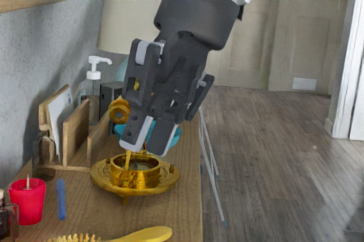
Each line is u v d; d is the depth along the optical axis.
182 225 0.781
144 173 0.845
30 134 0.993
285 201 2.826
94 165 0.895
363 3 3.796
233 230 2.449
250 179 3.100
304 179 3.172
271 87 5.682
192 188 0.921
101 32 1.282
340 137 4.098
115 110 0.750
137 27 1.236
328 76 5.660
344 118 4.052
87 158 0.947
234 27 5.524
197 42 0.506
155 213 0.813
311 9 5.453
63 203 0.795
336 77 4.196
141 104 0.466
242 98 5.214
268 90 5.692
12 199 0.728
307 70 5.653
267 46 5.569
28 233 0.719
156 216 0.803
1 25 0.787
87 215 0.787
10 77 0.849
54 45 1.114
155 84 0.489
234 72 5.654
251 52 5.600
